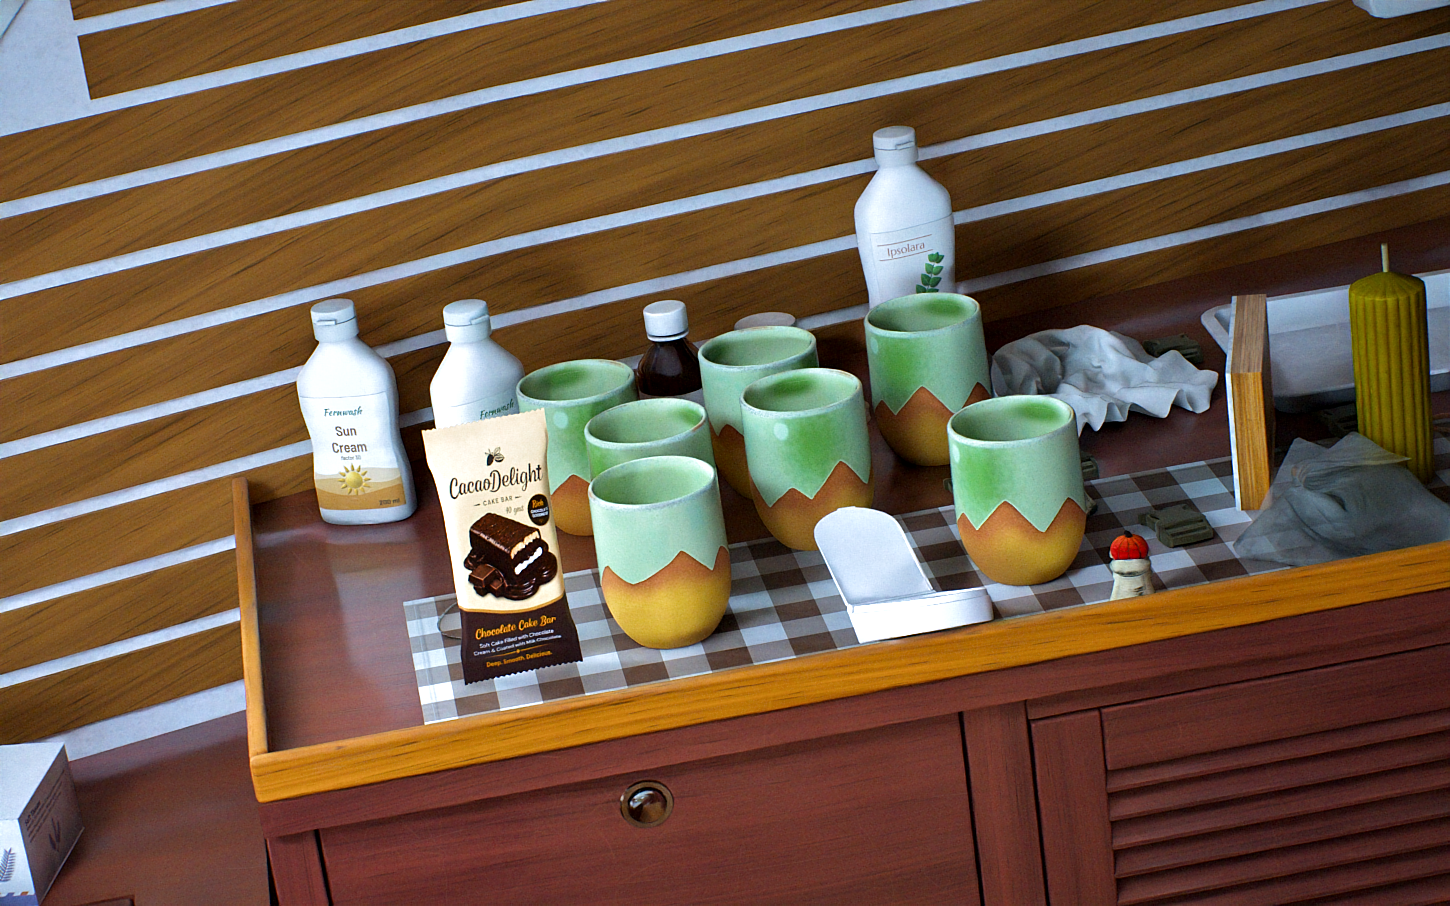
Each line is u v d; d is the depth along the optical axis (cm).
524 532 215.7
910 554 220.4
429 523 246.2
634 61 254.7
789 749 213.4
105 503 249.5
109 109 240.8
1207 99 270.0
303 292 250.9
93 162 241.1
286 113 245.8
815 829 215.7
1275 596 213.2
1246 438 227.7
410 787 208.7
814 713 211.1
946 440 242.0
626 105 255.3
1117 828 220.0
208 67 242.4
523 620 217.9
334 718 217.8
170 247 245.7
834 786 214.8
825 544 218.0
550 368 241.7
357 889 212.3
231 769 249.4
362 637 229.0
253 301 249.5
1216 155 272.3
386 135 249.4
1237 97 270.7
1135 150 269.5
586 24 252.2
